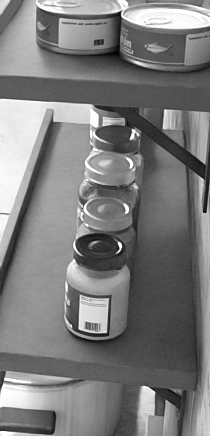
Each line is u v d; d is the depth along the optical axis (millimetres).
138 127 789
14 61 723
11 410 1126
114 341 801
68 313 807
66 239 983
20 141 1375
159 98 672
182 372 758
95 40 735
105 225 843
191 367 763
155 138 789
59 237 987
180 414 881
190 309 849
